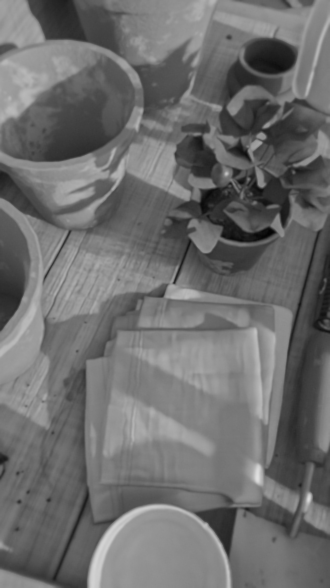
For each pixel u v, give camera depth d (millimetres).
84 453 366
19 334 292
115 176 399
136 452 348
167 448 348
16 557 334
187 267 440
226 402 357
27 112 422
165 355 375
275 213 305
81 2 421
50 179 348
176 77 490
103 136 451
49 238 454
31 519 345
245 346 374
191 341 382
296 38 587
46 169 334
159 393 361
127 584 322
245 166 288
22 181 377
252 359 369
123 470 345
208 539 306
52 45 393
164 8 392
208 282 433
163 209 470
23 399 385
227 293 428
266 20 701
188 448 347
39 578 320
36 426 375
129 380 366
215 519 346
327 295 396
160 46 439
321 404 349
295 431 374
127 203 473
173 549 333
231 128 328
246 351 372
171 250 449
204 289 430
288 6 1053
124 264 442
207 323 397
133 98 370
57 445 369
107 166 358
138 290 429
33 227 460
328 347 379
